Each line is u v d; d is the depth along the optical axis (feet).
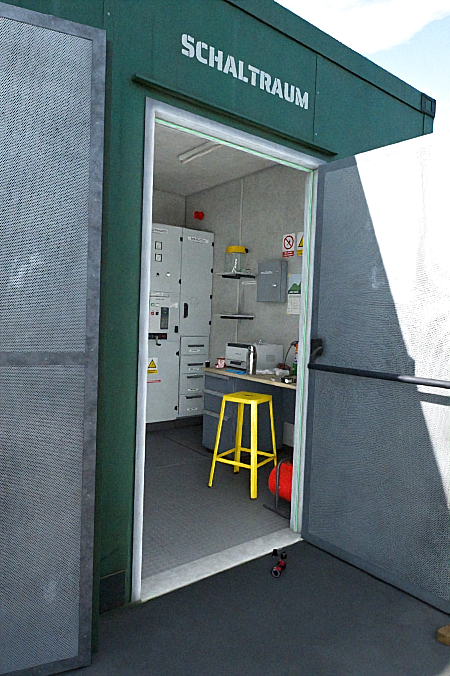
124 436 6.016
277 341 13.582
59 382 4.737
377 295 6.944
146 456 12.519
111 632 5.619
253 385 12.475
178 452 12.994
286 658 5.299
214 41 6.502
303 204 12.761
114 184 5.724
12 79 4.412
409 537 6.560
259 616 6.026
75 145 4.665
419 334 6.443
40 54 4.493
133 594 6.223
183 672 5.034
